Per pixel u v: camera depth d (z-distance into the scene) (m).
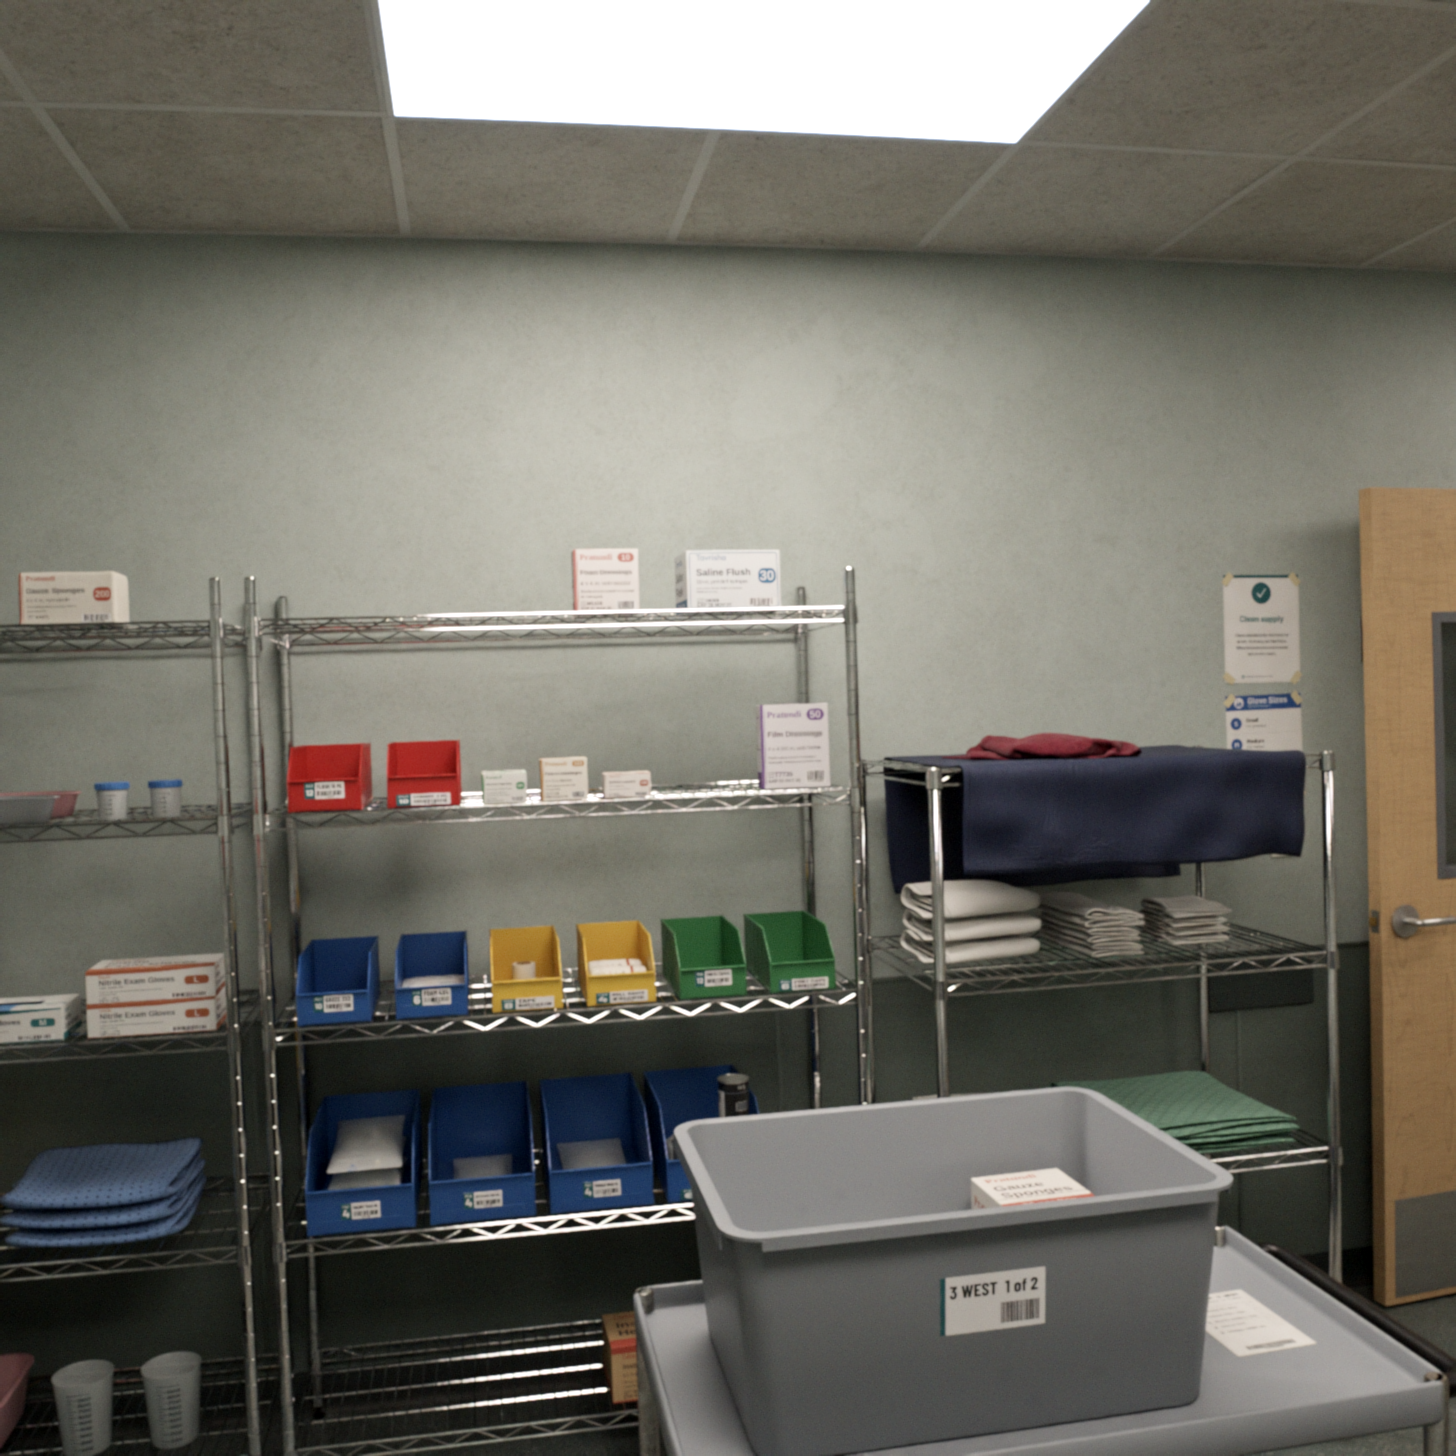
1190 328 3.444
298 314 3.052
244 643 2.886
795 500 3.263
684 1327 1.611
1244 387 3.473
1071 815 2.733
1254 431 3.479
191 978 2.625
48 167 2.615
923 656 3.326
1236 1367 1.463
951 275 3.327
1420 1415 1.355
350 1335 3.098
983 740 3.084
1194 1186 1.361
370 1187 2.673
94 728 2.984
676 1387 1.467
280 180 2.733
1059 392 3.382
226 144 2.549
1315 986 3.529
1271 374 3.486
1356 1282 3.559
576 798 2.762
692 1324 1.618
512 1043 3.157
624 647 3.194
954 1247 1.320
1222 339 3.460
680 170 2.761
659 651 3.209
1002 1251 1.329
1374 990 3.417
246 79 2.288
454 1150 3.070
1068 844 2.727
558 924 3.174
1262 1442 1.323
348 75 2.292
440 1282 3.134
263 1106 3.058
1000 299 3.351
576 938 3.182
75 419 2.969
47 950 2.972
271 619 2.614
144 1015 2.606
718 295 3.224
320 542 3.067
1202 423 3.453
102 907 2.992
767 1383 1.300
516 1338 3.167
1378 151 2.752
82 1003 2.925
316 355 3.060
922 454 3.319
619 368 3.184
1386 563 3.382
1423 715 3.416
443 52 2.209
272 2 2.042
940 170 2.803
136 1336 3.013
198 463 3.017
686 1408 1.422
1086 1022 3.414
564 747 3.171
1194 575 3.453
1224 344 3.461
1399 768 3.397
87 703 2.981
